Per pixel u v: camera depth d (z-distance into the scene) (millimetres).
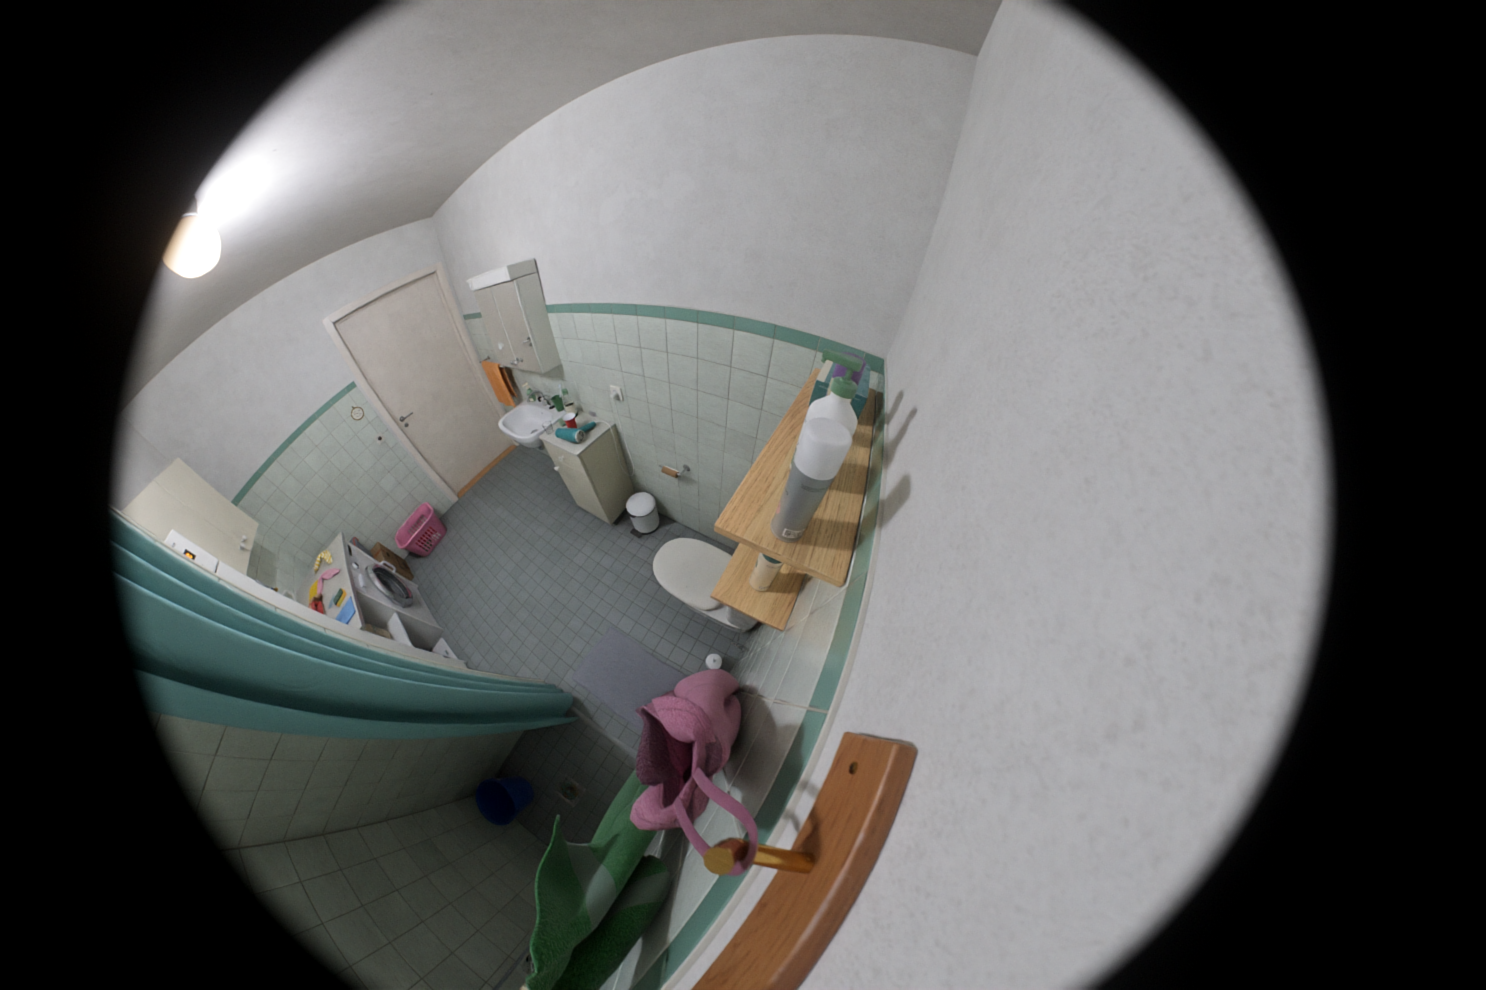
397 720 300
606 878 117
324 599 557
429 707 398
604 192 563
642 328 997
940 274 291
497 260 922
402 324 1025
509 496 2203
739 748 347
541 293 1015
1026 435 94
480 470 2362
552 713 1067
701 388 1114
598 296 949
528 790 853
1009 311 113
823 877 51
